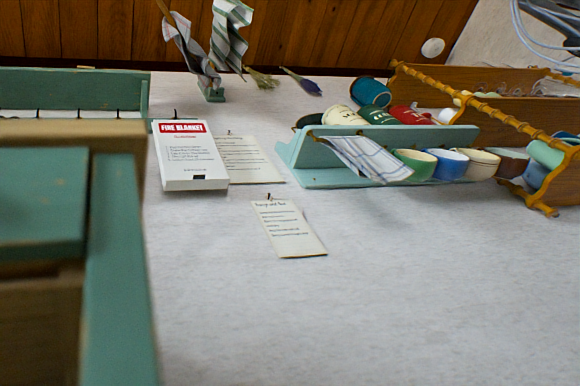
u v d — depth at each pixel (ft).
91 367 0.477
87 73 3.258
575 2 2.202
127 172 0.857
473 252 2.281
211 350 1.587
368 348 1.662
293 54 5.379
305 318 1.765
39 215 0.675
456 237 2.390
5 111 3.288
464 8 5.451
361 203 2.611
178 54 5.070
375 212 2.537
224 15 3.186
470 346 1.719
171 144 2.715
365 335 1.717
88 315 0.539
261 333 1.676
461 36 5.694
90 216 0.722
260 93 4.276
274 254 2.103
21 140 0.867
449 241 2.349
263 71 5.090
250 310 1.774
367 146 2.522
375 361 1.612
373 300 1.892
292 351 1.616
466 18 5.551
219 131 3.358
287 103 4.089
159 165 2.630
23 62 4.532
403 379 1.556
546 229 2.551
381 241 2.288
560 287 2.100
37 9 4.438
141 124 0.964
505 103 3.292
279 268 2.018
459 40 5.726
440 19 5.484
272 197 2.536
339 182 2.738
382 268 2.092
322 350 1.633
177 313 1.724
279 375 1.522
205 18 4.857
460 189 2.890
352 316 1.799
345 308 1.835
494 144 3.573
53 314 0.678
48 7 4.447
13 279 0.700
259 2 4.865
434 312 1.865
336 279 1.989
